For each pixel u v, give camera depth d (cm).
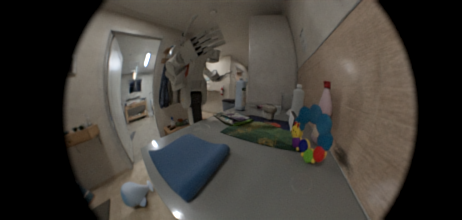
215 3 36.7
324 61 17.5
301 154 15.9
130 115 149.9
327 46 11.2
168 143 18.1
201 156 15.5
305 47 34.6
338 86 12.3
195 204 5.6
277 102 84.0
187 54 19.8
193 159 14.2
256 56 79.3
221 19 80.9
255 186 10.5
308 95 42.1
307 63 37.4
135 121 168.1
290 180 10.4
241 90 57.7
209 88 352.0
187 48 17.8
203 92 71.3
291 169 13.1
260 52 76.3
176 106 134.5
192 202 5.7
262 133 29.0
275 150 20.3
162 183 6.3
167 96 99.3
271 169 14.2
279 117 49.6
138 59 76.7
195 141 20.5
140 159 53.6
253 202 7.4
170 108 121.6
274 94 83.3
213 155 15.1
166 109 113.2
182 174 9.4
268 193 8.7
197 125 33.1
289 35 55.2
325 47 12.7
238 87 57.8
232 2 38.8
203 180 9.9
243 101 60.2
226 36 149.3
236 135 27.2
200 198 7.0
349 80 6.5
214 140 24.1
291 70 69.5
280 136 26.7
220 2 36.3
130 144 52.5
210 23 88.1
